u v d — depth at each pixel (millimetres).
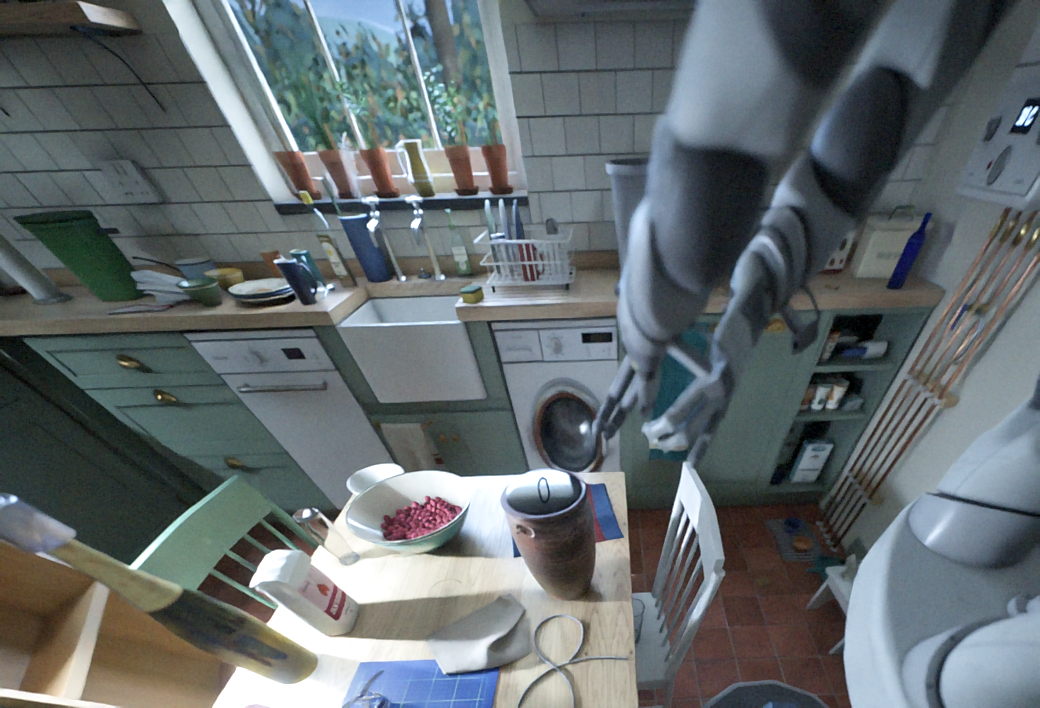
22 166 1224
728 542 1917
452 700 549
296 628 635
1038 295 987
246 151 1219
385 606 661
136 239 1378
